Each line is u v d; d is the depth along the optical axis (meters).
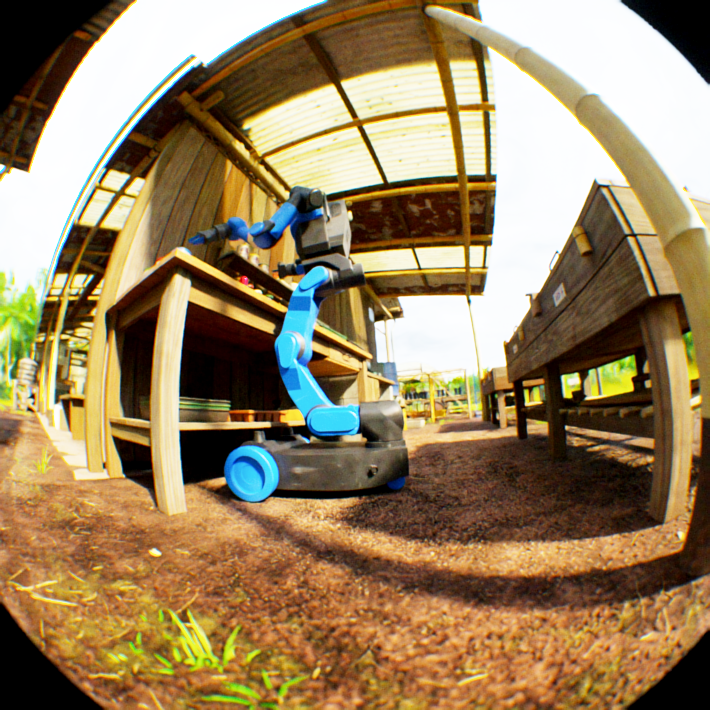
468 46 0.843
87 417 0.779
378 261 4.371
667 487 0.234
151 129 1.322
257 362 1.939
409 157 2.131
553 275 0.762
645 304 0.322
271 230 1.072
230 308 0.974
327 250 1.258
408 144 1.956
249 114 1.573
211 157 1.589
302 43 0.925
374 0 0.553
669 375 0.272
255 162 2.012
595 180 0.344
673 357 0.271
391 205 2.916
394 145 1.984
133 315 0.851
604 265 0.427
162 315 0.696
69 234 1.981
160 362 0.655
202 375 1.552
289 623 0.237
